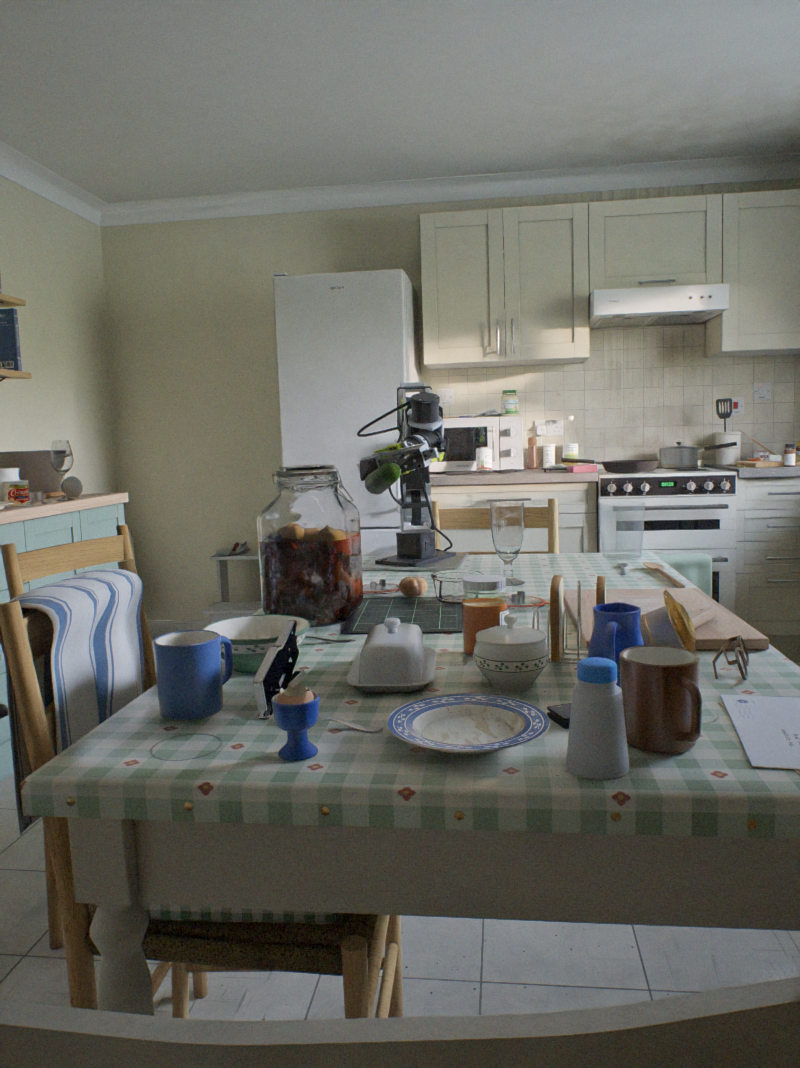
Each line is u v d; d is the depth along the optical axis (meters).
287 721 0.823
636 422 4.105
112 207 4.268
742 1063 0.297
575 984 1.570
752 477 3.482
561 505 3.636
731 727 0.883
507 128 3.387
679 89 3.043
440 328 3.875
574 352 3.803
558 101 3.124
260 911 1.041
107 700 1.213
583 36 2.611
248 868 0.840
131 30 2.476
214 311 4.321
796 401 3.996
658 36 2.625
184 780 0.791
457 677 1.101
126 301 4.375
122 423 4.459
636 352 4.065
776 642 3.650
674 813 0.725
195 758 0.846
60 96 2.924
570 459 3.792
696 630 1.241
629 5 2.426
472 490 3.679
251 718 0.964
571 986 1.565
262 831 0.833
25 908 1.891
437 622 1.417
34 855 2.139
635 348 4.063
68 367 4.009
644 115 3.288
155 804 0.789
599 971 1.606
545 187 4.027
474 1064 0.286
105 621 1.193
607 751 0.759
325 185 4.071
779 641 3.648
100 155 3.536
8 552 1.645
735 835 0.721
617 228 3.721
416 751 0.846
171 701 0.956
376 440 3.628
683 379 4.052
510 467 3.819
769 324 3.687
